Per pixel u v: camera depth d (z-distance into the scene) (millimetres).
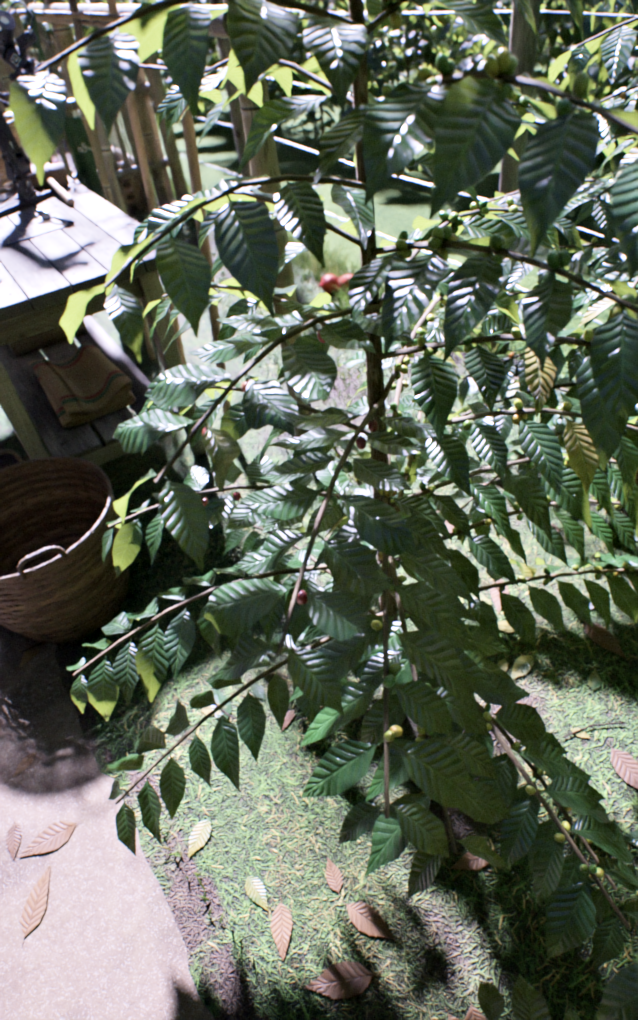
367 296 654
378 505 686
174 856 1317
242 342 670
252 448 2329
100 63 477
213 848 1321
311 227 583
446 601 960
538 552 1826
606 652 1566
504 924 1169
